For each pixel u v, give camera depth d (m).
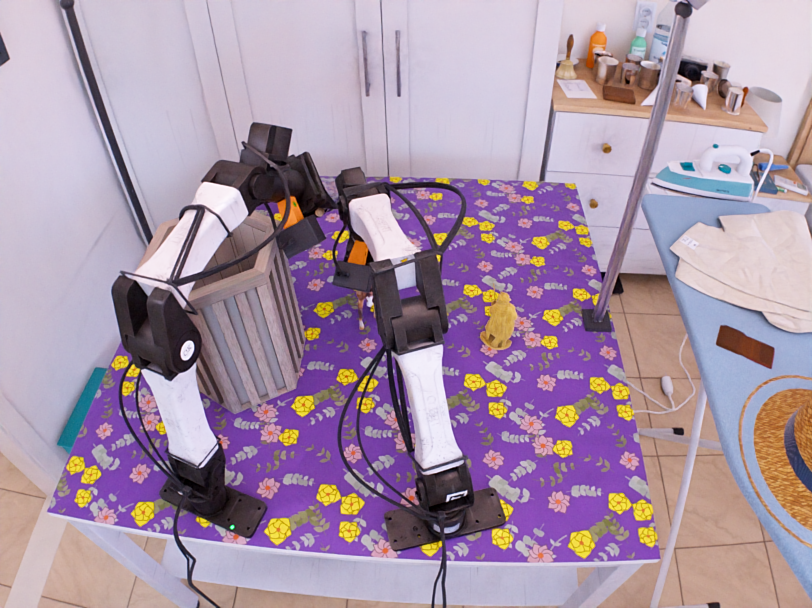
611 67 1.806
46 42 1.421
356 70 1.571
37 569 1.507
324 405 1.078
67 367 1.677
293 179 0.887
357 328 1.215
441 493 0.811
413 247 0.769
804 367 0.955
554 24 1.415
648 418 1.891
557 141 1.852
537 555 0.862
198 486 0.874
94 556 1.556
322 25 1.474
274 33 1.496
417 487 0.846
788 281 1.097
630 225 1.002
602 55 1.915
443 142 1.730
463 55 1.515
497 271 1.332
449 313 1.240
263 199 0.835
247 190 0.760
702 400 1.267
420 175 1.827
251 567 1.342
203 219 0.712
